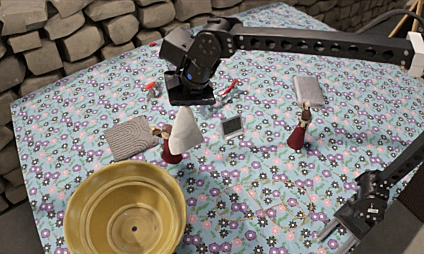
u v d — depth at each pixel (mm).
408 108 1056
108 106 1053
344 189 808
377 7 2938
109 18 1265
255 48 448
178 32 519
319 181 829
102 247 651
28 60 1089
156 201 745
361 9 2668
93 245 625
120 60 1264
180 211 660
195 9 1486
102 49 1376
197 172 854
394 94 1116
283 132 964
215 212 765
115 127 959
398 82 1176
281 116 1017
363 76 1196
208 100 600
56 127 979
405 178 826
